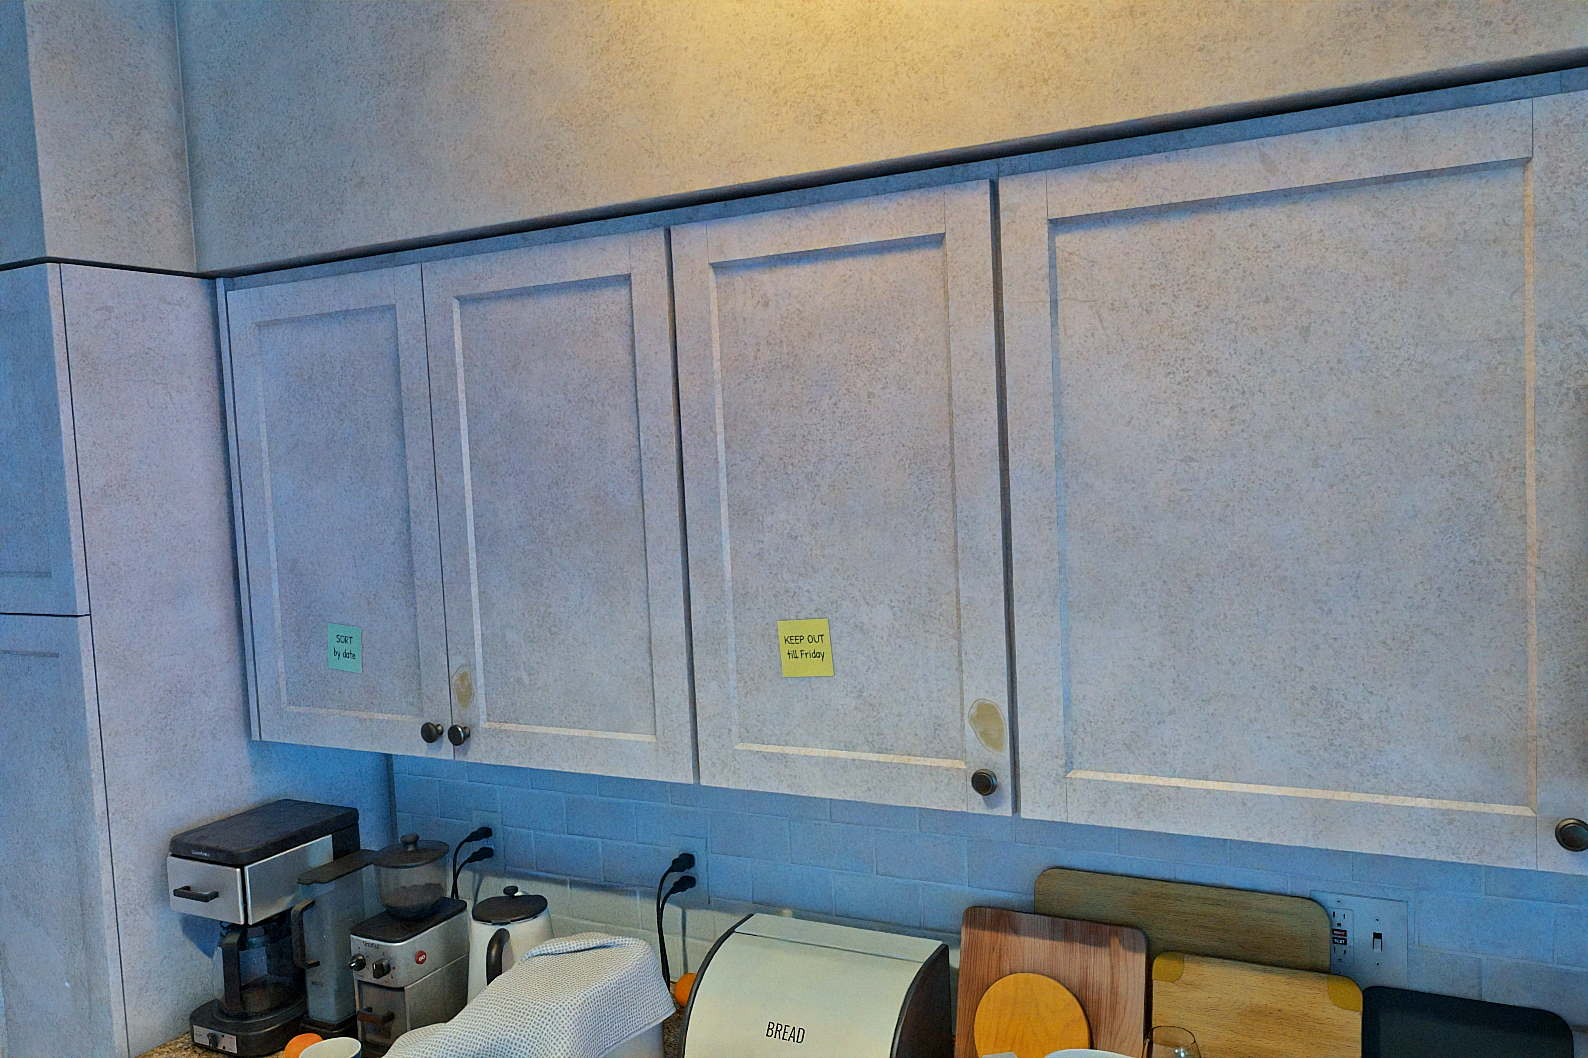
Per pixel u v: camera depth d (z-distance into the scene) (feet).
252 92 6.508
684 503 5.616
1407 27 4.020
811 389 5.231
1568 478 3.975
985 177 4.847
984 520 4.901
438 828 7.842
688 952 7.018
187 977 6.740
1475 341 4.083
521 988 5.585
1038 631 4.836
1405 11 4.019
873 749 5.237
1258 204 4.356
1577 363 3.938
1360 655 4.325
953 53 4.731
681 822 6.967
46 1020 6.686
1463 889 5.152
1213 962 5.470
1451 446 4.141
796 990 5.816
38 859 6.594
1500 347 4.051
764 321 5.309
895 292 5.019
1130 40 4.425
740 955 6.096
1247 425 4.435
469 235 6.081
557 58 5.586
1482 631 4.144
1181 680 4.618
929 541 5.040
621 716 5.839
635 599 5.745
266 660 6.928
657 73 5.349
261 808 6.995
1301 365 4.335
